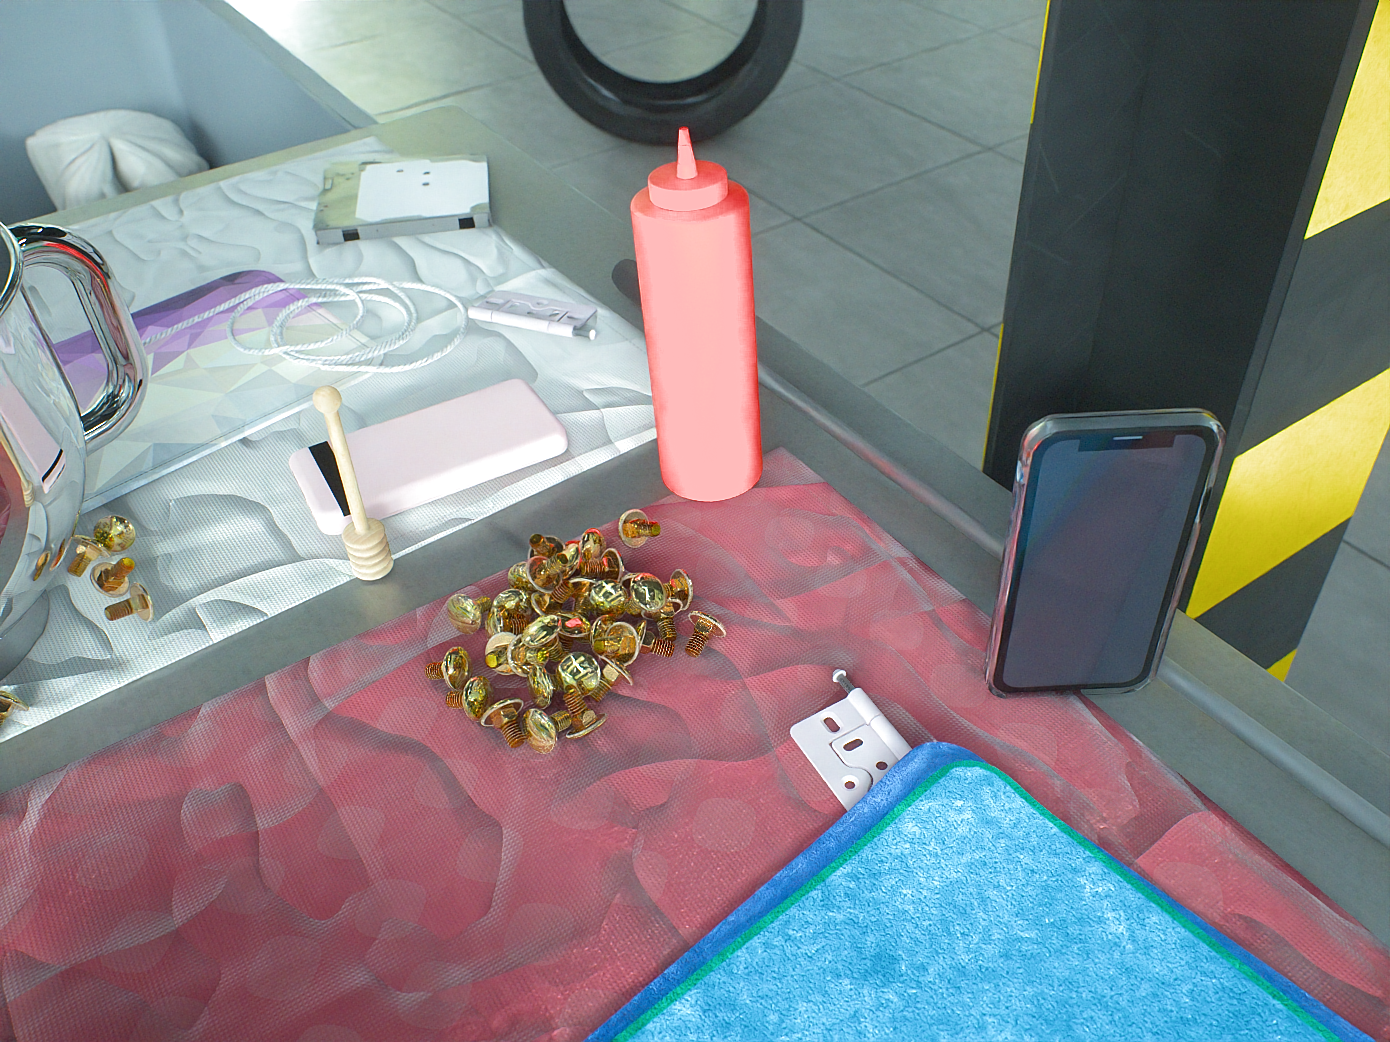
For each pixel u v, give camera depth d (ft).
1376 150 2.103
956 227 8.757
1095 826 1.554
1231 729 1.639
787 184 9.393
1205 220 2.651
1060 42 2.413
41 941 1.483
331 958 1.452
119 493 2.146
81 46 5.542
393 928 1.479
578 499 2.106
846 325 7.794
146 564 2.008
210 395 2.368
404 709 1.746
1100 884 1.476
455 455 2.116
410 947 1.459
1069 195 2.695
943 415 7.007
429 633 1.858
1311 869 1.503
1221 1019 1.342
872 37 11.809
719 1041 1.343
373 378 2.411
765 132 10.162
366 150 3.254
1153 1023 1.342
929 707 1.715
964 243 8.570
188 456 2.218
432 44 12.090
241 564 1.996
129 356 1.988
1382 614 5.680
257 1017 1.398
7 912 1.515
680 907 1.488
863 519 2.026
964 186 9.258
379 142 3.292
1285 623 3.182
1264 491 2.623
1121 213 2.835
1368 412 2.731
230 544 2.039
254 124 4.869
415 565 1.990
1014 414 3.042
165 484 2.172
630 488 2.124
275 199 3.050
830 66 11.259
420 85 11.254
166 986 1.432
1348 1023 1.339
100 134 5.217
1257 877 1.487
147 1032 1.389
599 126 9.781
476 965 1.438
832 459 2.167
